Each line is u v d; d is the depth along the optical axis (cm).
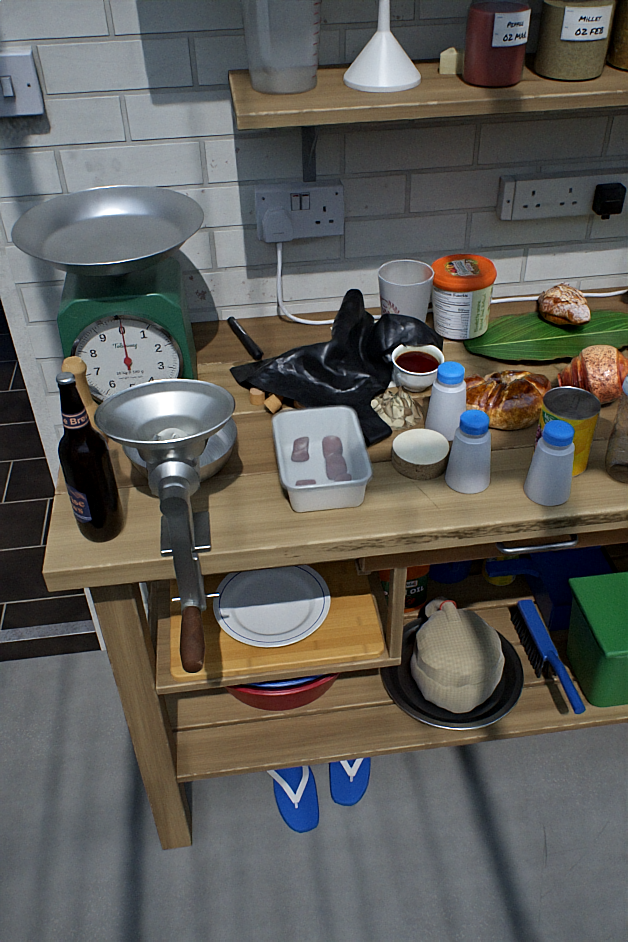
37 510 246.0
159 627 144.5
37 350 152.6
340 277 151.6
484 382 130.7
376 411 129.7
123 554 107.5
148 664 131.0
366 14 125.0
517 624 175.7
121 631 125.3
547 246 153.2
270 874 163.5
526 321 150.6
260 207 137.9
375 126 135.5
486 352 141.6
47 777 180.2
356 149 137.4
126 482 118.4
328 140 135.9
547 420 113.6
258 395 131.1
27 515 244.4
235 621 141.2
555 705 162.5
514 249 152.7
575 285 159.2
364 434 121.8
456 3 125.7
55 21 120.2
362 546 110.1
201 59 125.9
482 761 181.2
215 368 140.7
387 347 134.5
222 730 159.6
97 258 119.5
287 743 157.2
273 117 111.3
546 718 160.3
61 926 156.8
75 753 184.5
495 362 140.5
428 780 178.1
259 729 159.7
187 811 165.2
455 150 139.8
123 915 158.1
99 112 128.6
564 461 109.0
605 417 128.1
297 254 147.6
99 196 128.5
